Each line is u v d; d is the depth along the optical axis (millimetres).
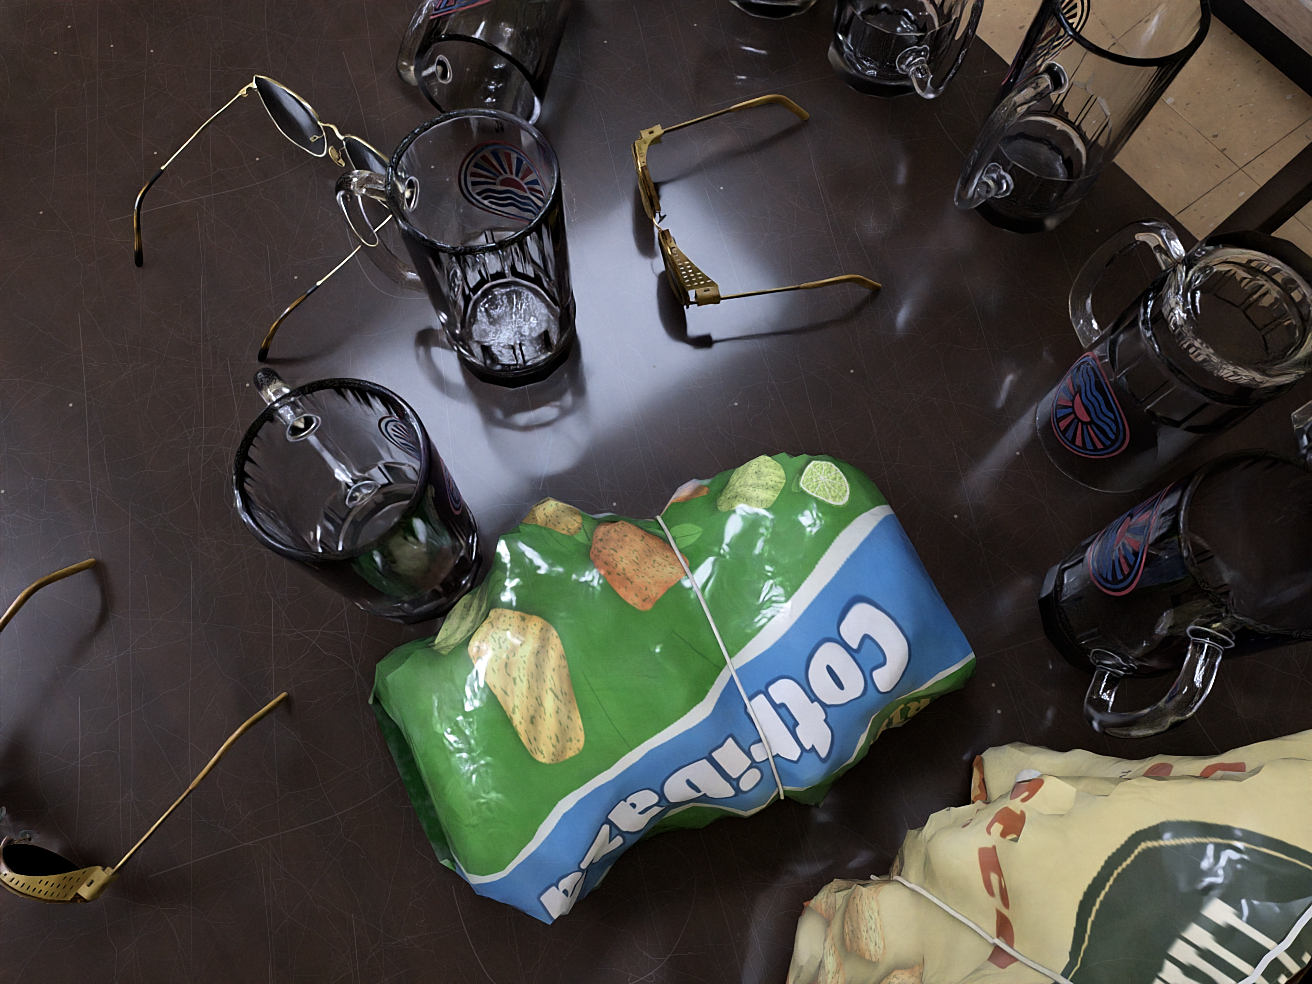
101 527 522
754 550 447
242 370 556
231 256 582
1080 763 393
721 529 449
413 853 467
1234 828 256
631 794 411
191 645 500
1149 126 1570
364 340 563
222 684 494
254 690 493
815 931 431
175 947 451
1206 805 262
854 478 468
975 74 638
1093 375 480
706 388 556
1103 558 436
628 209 597
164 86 626
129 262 579
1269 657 506
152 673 495
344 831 470
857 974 360
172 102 621
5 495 527
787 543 442
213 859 465
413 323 568
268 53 636
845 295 578
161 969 448
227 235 587
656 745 407
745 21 651
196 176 602
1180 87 1599
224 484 531
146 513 525
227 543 520
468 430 545
